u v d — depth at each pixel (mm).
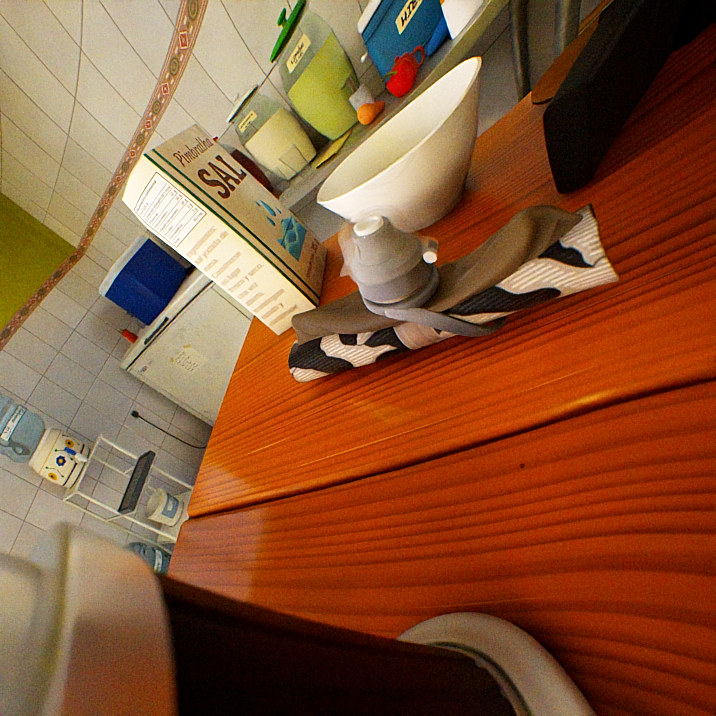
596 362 96
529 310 125
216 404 2422
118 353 2335
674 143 115
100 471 2042
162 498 1971
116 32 1302
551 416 103
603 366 94
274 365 266
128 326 2444
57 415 1930
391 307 133
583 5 1104
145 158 180
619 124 128
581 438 90
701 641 59
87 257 2310
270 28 1210
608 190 122
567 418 99
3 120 1629
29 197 1945
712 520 64
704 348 79
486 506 104
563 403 100
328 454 173
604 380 92
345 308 162
